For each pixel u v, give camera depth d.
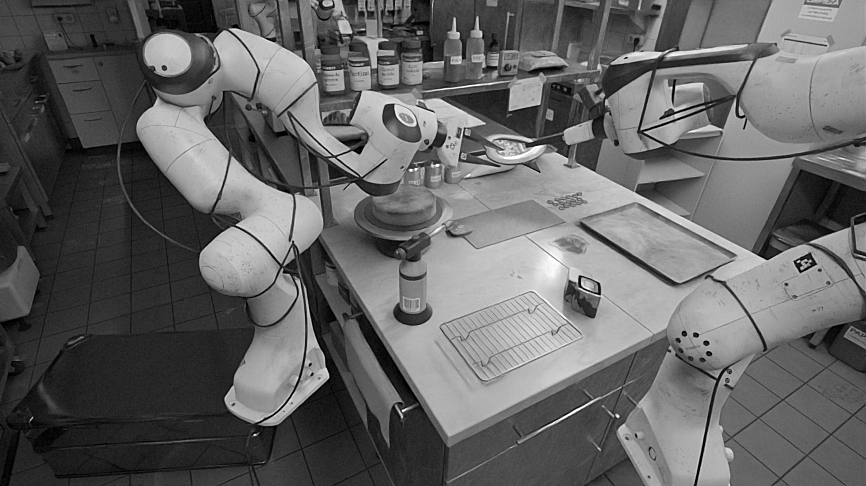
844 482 1.733
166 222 3.212
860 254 0.513
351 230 1.497
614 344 1.092
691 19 4.647
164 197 3.523
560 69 1.758
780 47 2.242
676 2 3.210
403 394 1.150
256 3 3.386
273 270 0.786
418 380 0.987
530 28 3.690
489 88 1.558
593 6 3.465
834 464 1.795
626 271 1.343
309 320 0.939
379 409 1.137
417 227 1.289
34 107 3.337
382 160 0.877
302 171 1.632
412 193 1.372
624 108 0.756
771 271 0.605
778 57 0.582
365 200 1.423
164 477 1.686
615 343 1.095
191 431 1.597
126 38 4.063
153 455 1.651
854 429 1.931
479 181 1.836
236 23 8.763
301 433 1.856
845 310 0.545
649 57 0.715
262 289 0.787
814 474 1.758
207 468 1.717
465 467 1.032
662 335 1.157
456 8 4.261
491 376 1.001
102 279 2.657
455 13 4.295
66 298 2.509
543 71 1.720
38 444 1.559
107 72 3.857
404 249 1.027
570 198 1.728
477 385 0.979
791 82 0.558
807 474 1.757
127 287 2.602
